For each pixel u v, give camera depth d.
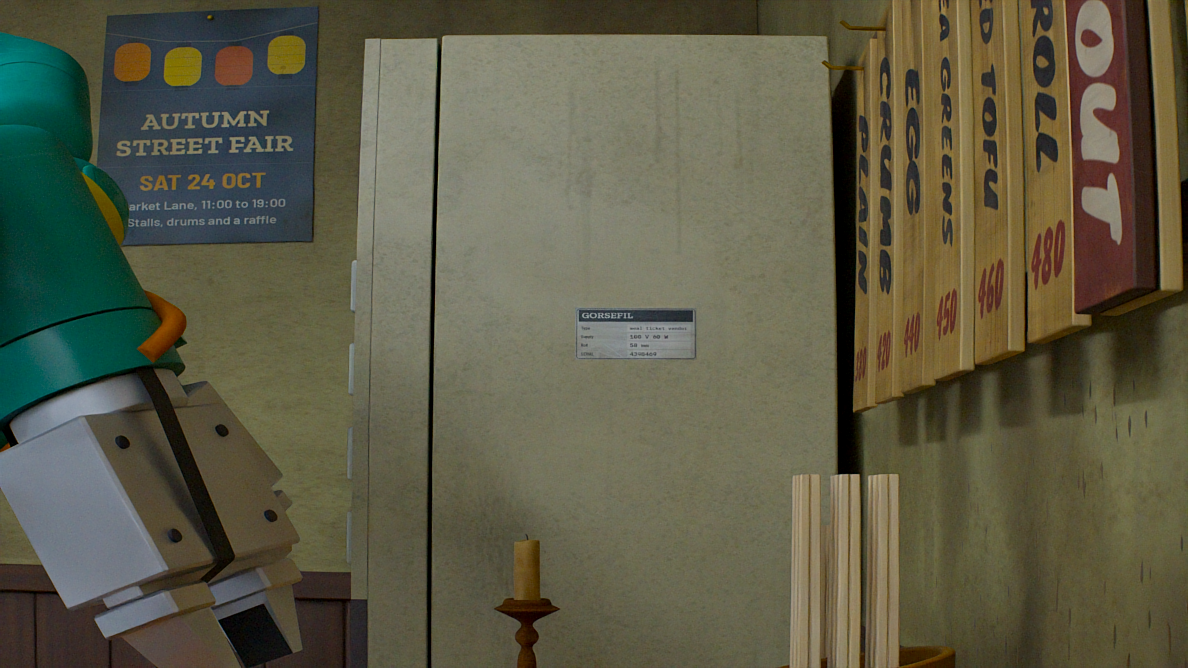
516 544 1.135
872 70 1.138
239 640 0.651
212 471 0.647
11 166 0.630
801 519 0.758
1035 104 0.655
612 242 1.381
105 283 0.632
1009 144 0.707
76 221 0.637
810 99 1.393
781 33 2.069
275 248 2.401
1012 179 0.706
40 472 0.601
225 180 2.411
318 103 2.426
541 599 1.143
